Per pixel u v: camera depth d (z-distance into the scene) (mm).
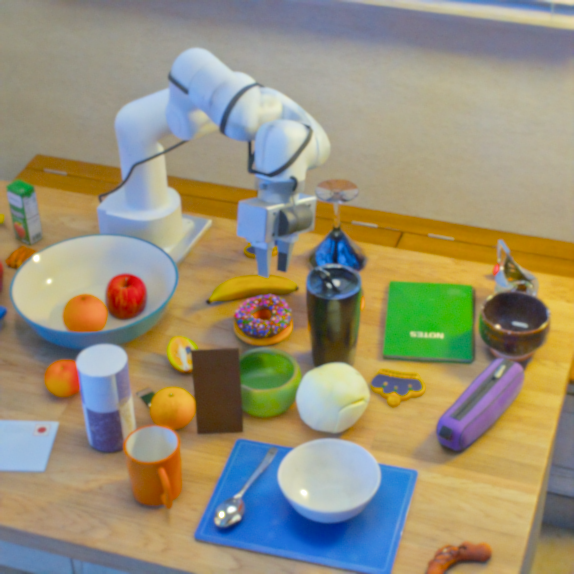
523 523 1881
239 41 2939
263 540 1856
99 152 3260
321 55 2893
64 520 1902
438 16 2731
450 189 2992
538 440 2019
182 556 1843
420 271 2381
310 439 2030
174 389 2042
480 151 2907
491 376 2055
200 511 1912
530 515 1894
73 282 2336
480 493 1931
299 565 1826
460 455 1996
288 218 1960
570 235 2961
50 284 2315
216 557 1840
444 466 1977
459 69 2804
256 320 2203
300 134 1952
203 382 1979
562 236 2970
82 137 3249
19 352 2214
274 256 2427
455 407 2008
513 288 2219
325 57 2893
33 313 2249
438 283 2330
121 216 2385
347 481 1924
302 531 1868
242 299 2322
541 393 2107
